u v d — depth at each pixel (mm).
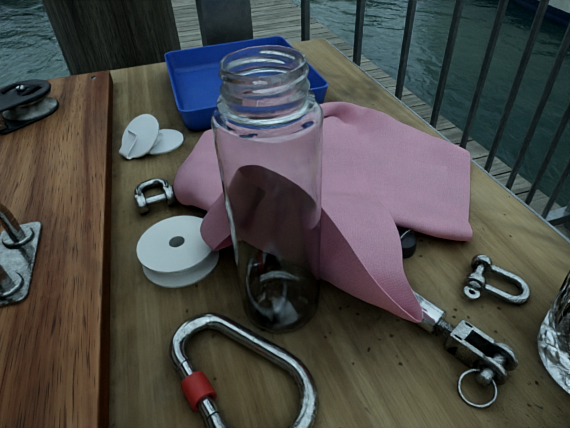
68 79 530
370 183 347
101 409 209
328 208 291
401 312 218
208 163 340
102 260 284
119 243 320
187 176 331
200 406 212
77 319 246
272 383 230
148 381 234
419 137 395
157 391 229
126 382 234
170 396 226
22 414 204
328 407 218
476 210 332
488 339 227
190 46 3320
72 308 252
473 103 992
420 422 211
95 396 210
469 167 370
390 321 257
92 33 915
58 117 449
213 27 670
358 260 223
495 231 313
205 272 291
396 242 257
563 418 209
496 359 221
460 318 256
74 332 239
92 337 236
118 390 230
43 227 311
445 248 302
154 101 510
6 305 255
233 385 230
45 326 243
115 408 223
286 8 4042
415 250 302
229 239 295
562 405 214
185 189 327
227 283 286
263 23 3701
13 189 350
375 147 387
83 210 325
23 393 212
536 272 281
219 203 243
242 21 678
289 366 228
